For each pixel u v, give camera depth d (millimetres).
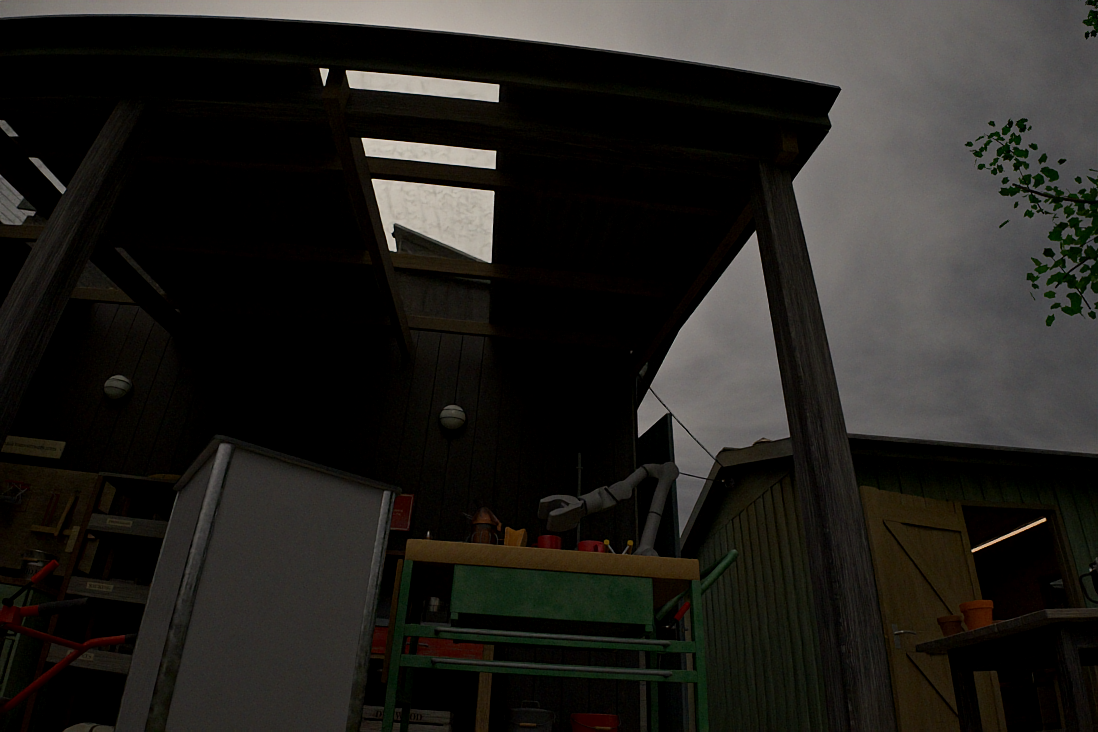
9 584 3031
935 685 3872
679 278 3679
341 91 2171
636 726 3530
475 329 4413
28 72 2298
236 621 1176
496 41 2098
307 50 2140
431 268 3586
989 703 3957
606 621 1687
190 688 1082
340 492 1407
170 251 3721
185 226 3443
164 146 2717
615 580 1743
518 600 1691
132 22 2026
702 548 7303
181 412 4162
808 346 1932
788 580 5176
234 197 3153
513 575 1721
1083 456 4655
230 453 1278
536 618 1697
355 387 4385
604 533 4063
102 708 3257
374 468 4117
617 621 1690
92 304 4491
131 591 3197
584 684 3615
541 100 2431
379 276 3388
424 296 4816
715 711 6395
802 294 2032
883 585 4100
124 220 3400
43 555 3261
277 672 1188
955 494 4812
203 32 2072
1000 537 6606
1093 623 2164
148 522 3382
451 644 3096
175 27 2051
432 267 3588
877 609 1554
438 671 3570
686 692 3668
